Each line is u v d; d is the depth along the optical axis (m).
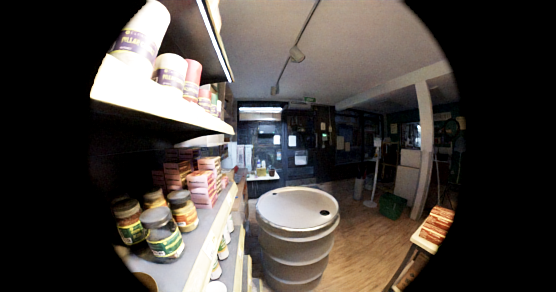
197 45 0.303
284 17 0.728
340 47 1.049
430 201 1.205
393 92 1.546
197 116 0.207
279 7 0.622
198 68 0.248
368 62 1.199
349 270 0.715
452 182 1.291
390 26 0.543
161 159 0.450
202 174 0.347
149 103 0.085
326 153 3.369
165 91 0.113
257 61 1.429
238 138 2.919
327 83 2.064
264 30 0.885
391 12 0.408
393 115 3.509
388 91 1.576
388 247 0.806
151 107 0.084
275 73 1.782
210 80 0.570
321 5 0.565
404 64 0.964
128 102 0.055
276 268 0.593
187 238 0.192
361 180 2.074
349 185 2.959
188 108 0.177
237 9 0.608
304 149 3.277
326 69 1.581
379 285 0.445
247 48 1.144
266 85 2.238
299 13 0.675
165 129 0.424
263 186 2.521
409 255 0.314
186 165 0.367
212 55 0.380
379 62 1.126
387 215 1.339
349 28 0.744
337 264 0.826
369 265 0.690
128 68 0.052
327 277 0.701
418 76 0.953
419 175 1.087
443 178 1.457
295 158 3.223
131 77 0.057
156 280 0.073
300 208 0.770
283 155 3.137
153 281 0.064
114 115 0.114
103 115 0.095
